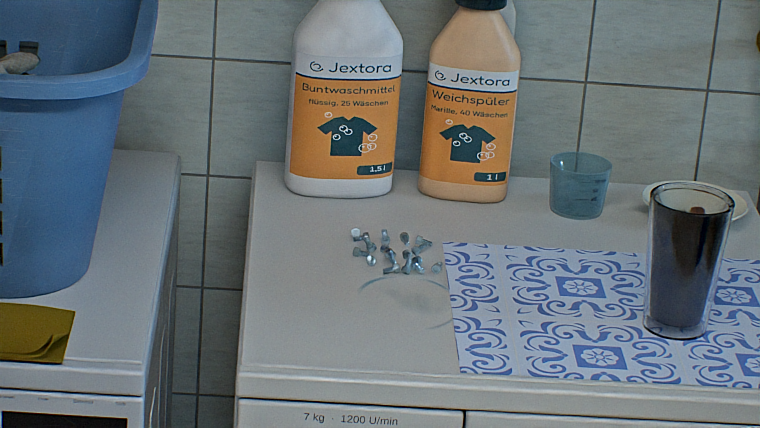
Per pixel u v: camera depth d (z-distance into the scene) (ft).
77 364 6.426
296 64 7.643
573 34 8.193
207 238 8.483
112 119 6.651
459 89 7.702
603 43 8.209
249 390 6.481
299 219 7.606
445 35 7.680
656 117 8.332
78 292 6.886
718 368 6.708
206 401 8.764
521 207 7.877
